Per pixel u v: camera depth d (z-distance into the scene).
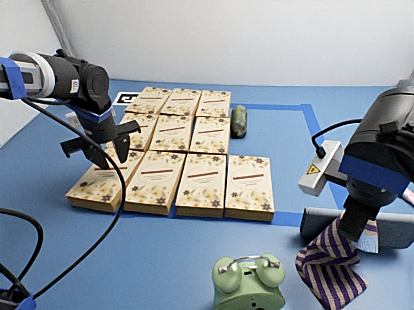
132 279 0.486
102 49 1.027
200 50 0.996
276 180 0.670
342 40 0.946
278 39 0.952
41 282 0.488
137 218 0.582
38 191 0.645
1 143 0.771
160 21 0.940
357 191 0.332
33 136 0.807
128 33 0.977
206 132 0.763
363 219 0.339
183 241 0.540
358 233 0.332
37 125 0.850
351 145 0.249
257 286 0.365
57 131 0.827
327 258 0.492
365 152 0.245
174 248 0.528
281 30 0.932
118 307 0.453
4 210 0.275
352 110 0.923
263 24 0.923
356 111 0.917
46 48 0.931
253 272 0.381
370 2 0.869
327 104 0.956
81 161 0.724
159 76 1.082
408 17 0.894
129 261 0.510
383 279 0.492
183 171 0.638
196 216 0.585
